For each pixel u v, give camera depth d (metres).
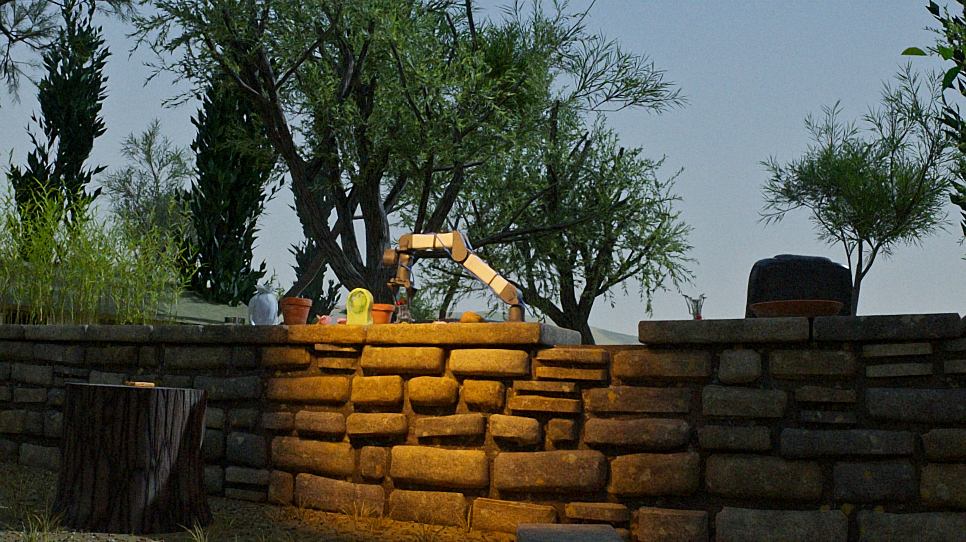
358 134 7.153
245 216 25.727
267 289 3.488
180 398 2.558
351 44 8.274
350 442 3.066
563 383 2.722
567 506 2.664
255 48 6.776
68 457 2.468
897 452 2.237
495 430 2.784
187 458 2.564
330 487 3.040
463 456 2.833
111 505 2.382
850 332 2.341
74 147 24.609
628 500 2.586
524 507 2.695
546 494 2.707
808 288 3.404
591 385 2.706
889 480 2.241
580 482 2.628
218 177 24.579
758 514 2.393
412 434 2.960
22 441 3.905
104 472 2.407
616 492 2.573
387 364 3.005
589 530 2.360
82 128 24.883
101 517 2.363
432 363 2.933
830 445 2.319
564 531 2.338
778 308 2.528
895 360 2.313
